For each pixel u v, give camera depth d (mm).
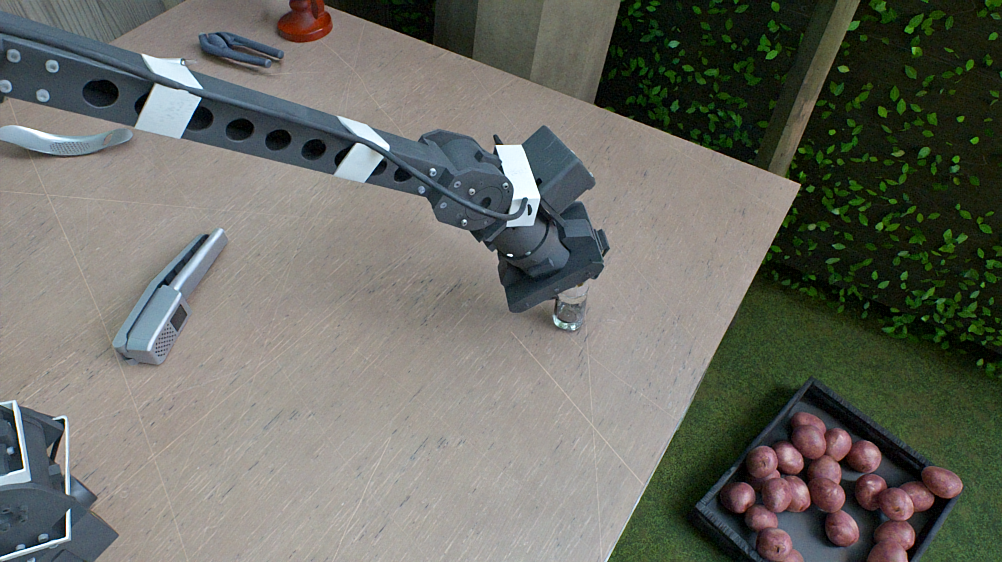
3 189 966
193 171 988
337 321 813
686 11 1397
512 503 669
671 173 981
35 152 1019
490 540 646
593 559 634
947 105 1234
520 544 644
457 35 1290
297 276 858
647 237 900
